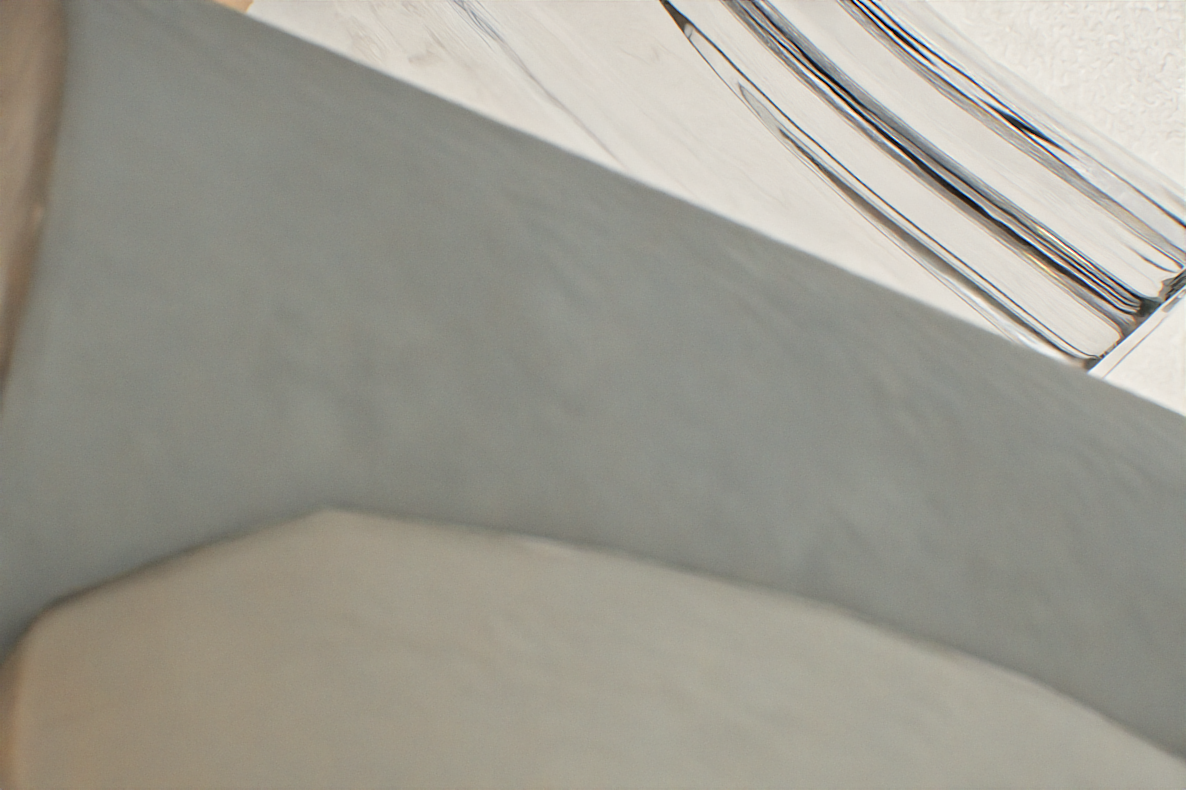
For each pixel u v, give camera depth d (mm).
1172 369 662
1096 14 633
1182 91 628
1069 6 636
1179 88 629
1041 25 643
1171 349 660
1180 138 634
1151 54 629
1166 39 625
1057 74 646
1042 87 650
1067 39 640
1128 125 641
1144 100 635
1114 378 673
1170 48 626
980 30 653
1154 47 628
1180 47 624
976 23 653
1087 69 641
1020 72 652
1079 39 639
